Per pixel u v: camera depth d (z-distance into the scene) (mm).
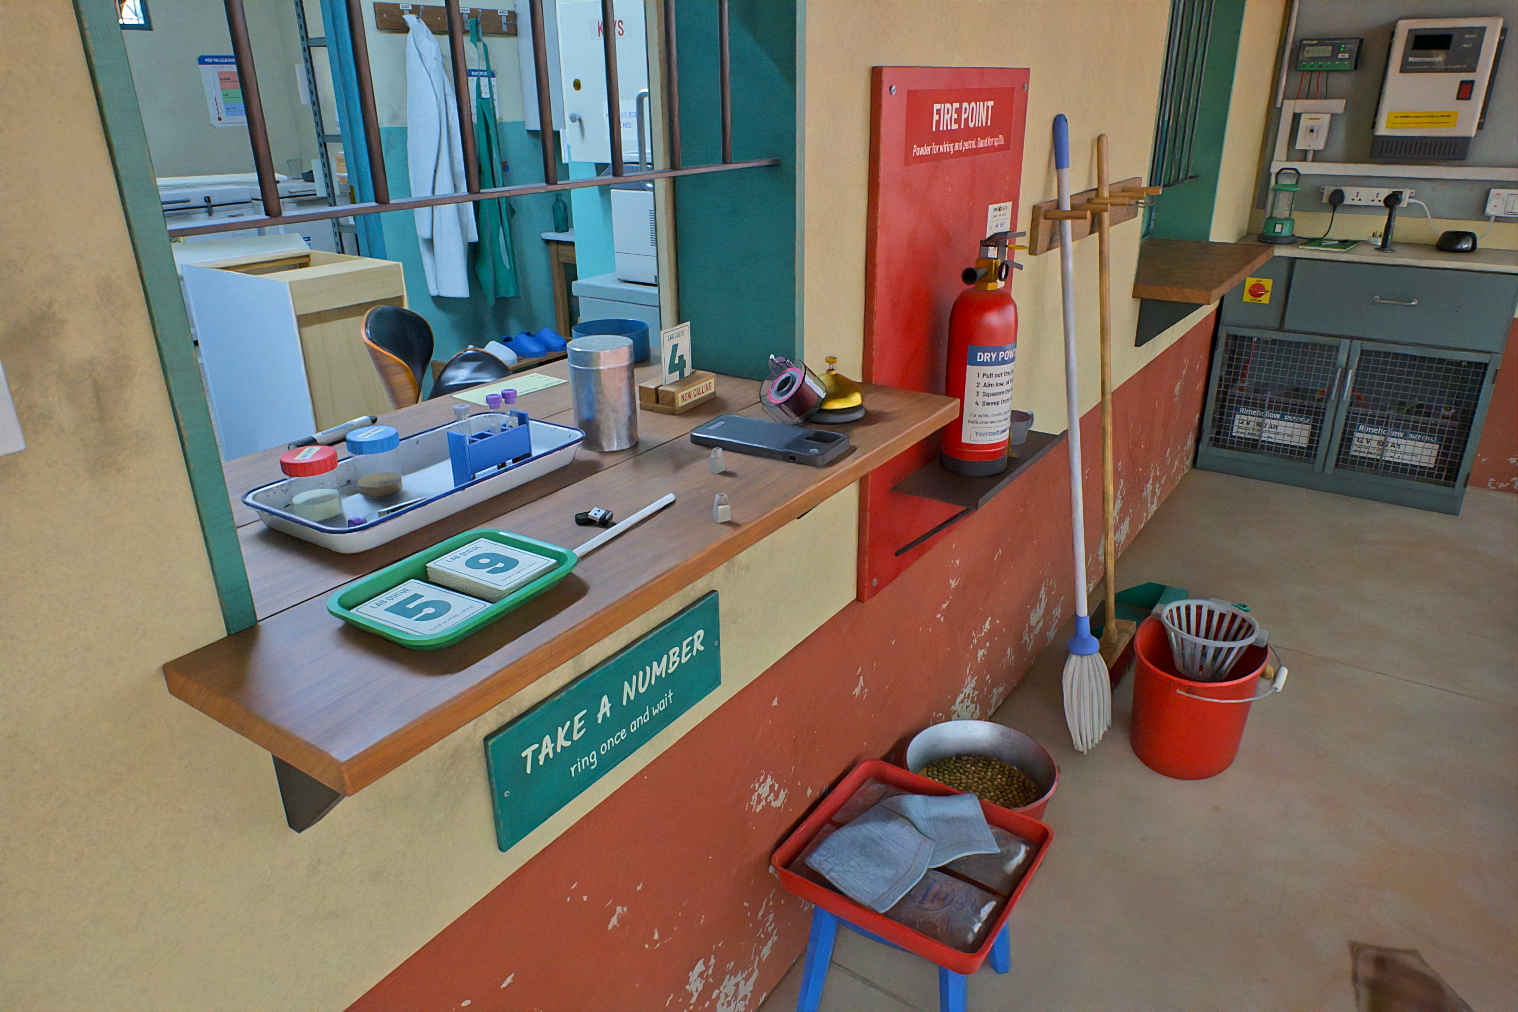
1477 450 3693
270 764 804
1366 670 2590
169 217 5669
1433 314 3316
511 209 4399
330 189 4235
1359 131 3565
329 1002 906
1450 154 3363
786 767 1566
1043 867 1950
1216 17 3117
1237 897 1874
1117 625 2593
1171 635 2257
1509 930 1796
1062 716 2411
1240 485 3764
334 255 3443
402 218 3980
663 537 902
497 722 1010
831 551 1540
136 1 6025
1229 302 3667
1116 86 2209
